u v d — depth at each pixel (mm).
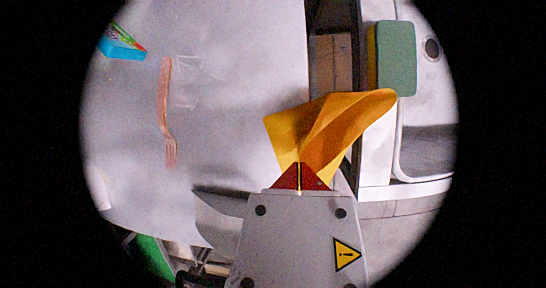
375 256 1217
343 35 905
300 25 224
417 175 229
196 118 280
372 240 1183
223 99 265
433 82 349
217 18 237
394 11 183
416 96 365
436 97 356
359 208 1134
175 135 294
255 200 96
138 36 262
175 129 291
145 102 289
